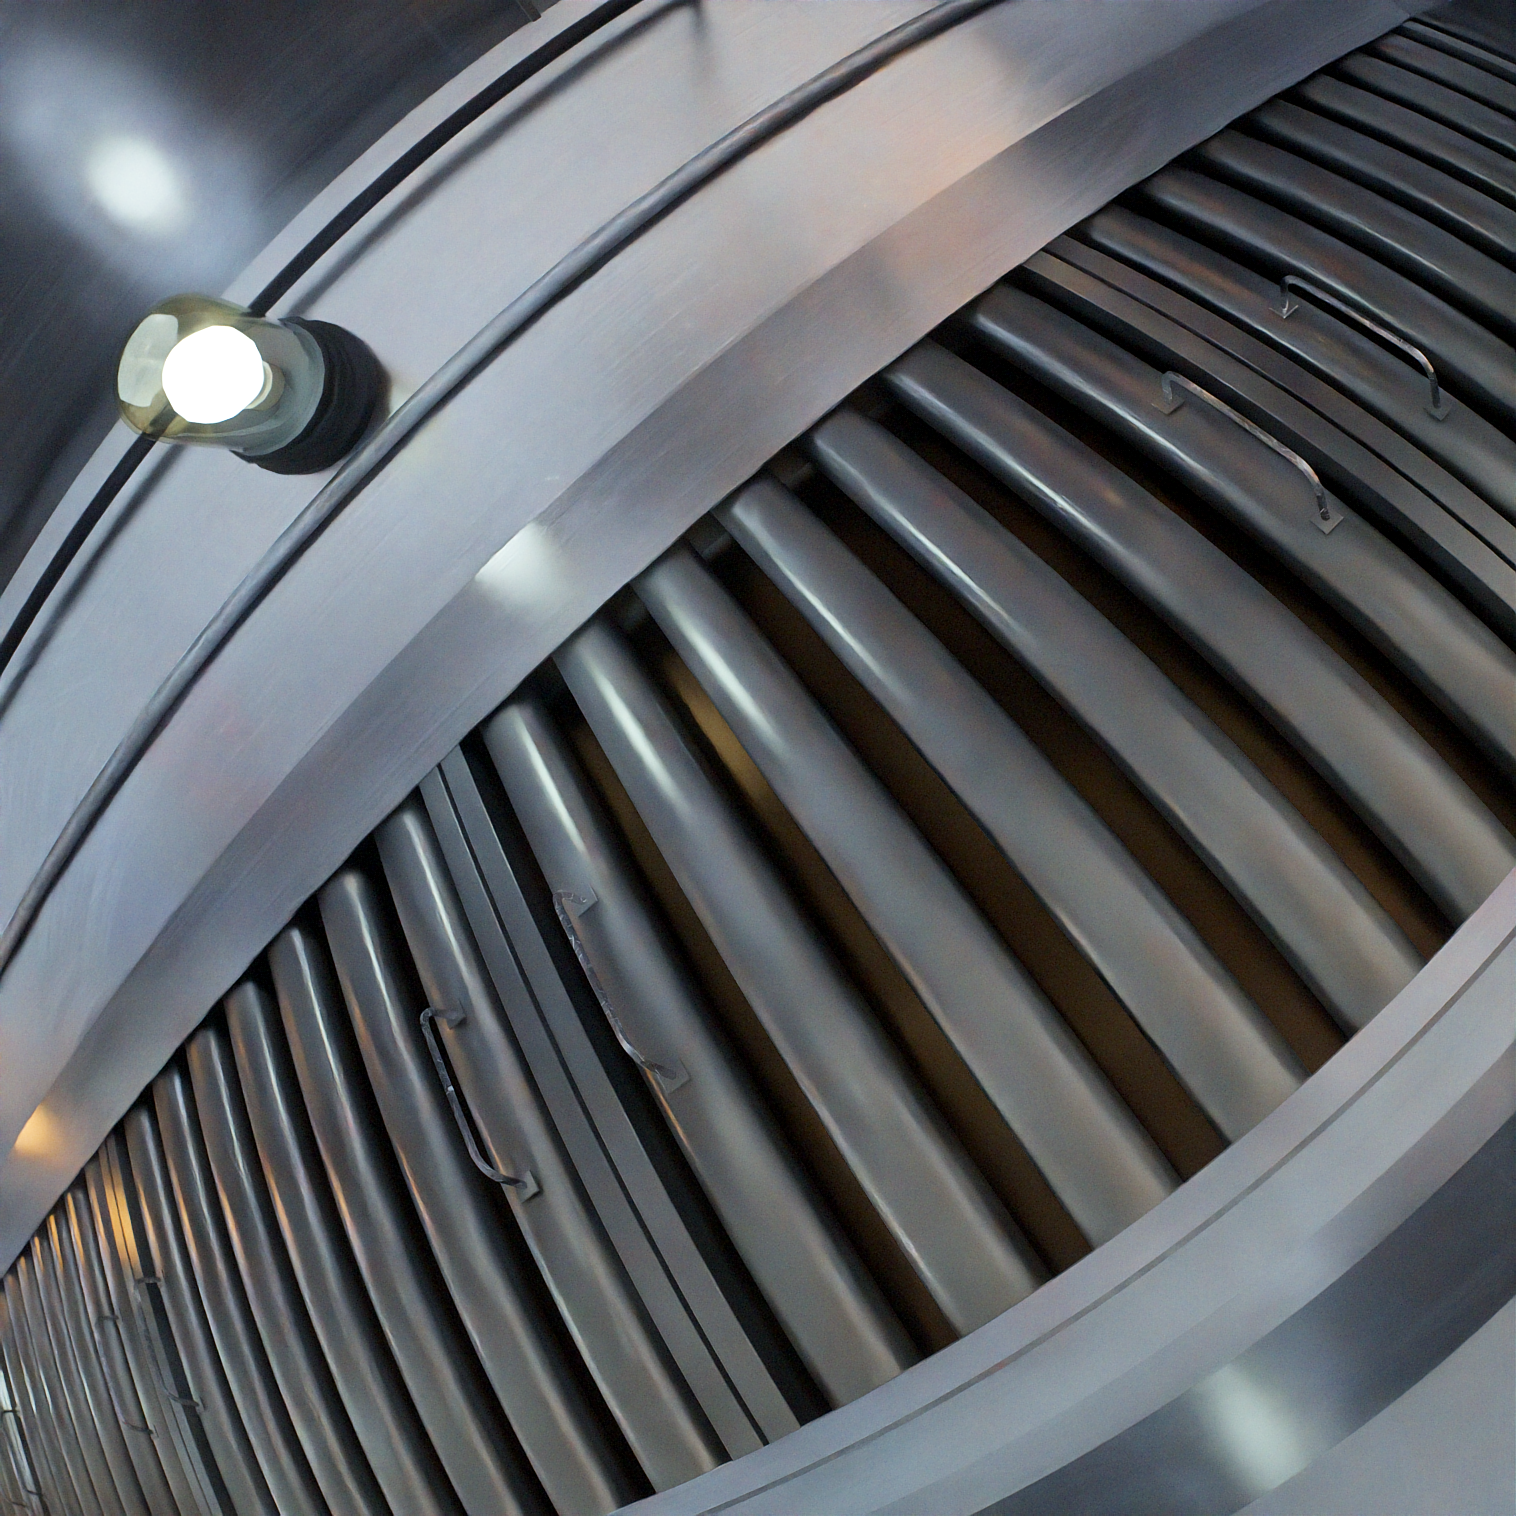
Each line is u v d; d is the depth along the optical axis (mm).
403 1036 556
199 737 687
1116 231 530
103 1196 670
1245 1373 285
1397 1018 314
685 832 507
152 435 595
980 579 482
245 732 688
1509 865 313
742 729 518
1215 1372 296
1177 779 400
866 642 500
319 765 639
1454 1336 226
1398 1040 311
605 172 600
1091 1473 294
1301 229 465
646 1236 431
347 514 653
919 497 518
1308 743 383
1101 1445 303
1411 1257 269
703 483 585
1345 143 472
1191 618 425
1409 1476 205
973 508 503
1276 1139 321
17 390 521
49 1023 745
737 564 613
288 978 622
